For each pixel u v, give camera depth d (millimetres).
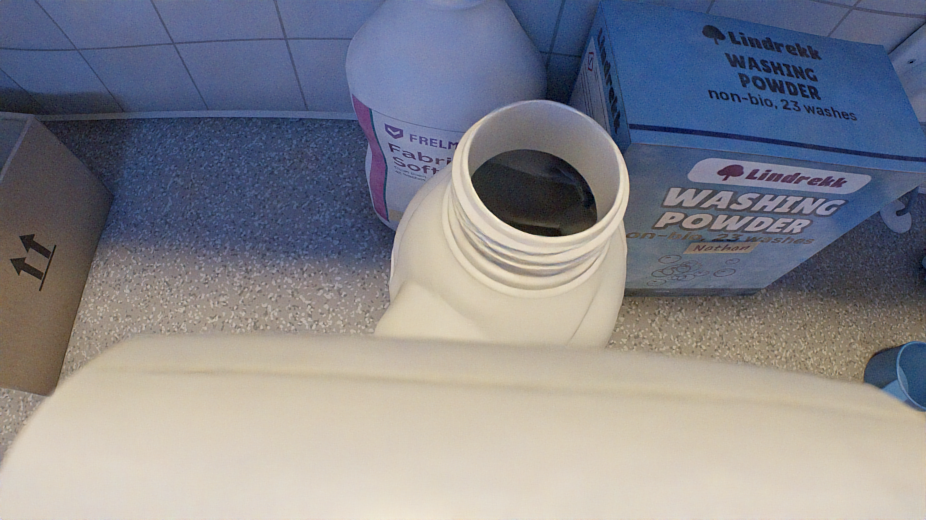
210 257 425
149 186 446
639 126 228
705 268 369
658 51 246
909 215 473
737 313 428
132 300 408
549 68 403
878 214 474
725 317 426
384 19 245
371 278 425
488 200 232
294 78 428
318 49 395
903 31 309
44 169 339
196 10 348
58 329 376
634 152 233
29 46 374
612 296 171
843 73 254
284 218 440
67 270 382
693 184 258
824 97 246
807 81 249
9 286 318
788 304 433
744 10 317
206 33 373
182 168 453
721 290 418
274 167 456
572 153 158
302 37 382
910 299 441
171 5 341
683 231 311
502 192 223
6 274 315
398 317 168
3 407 368
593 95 280
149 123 470
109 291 409
